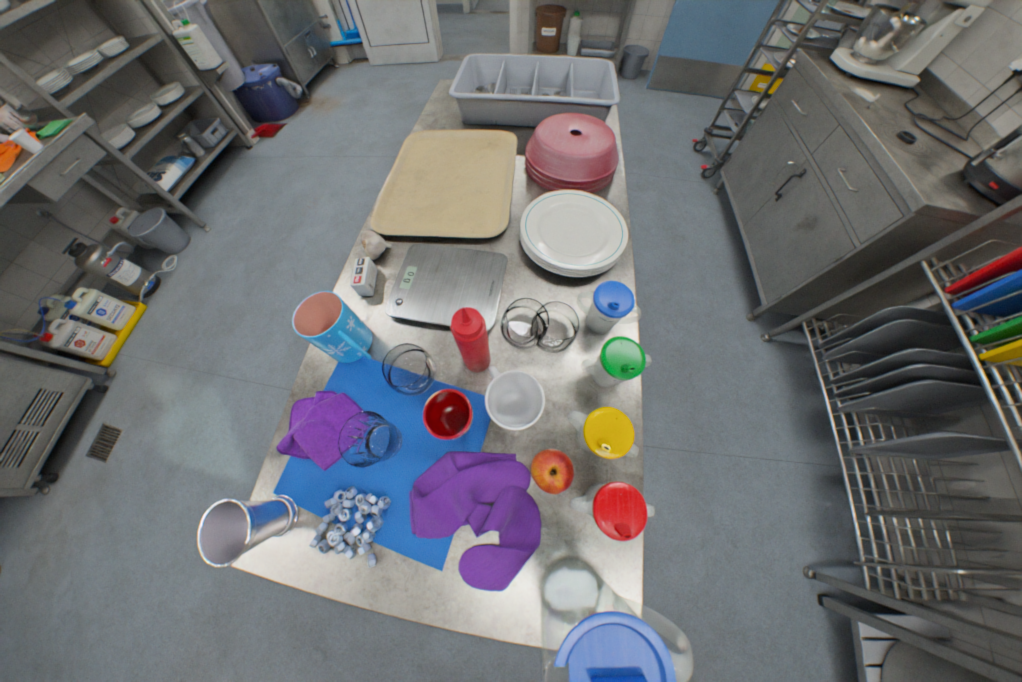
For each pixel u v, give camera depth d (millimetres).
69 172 1200
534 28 2568
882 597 756
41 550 1114
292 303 1670
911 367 806
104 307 1513
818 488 1158
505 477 460
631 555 411
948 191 739
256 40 2276
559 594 394
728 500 1166
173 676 935
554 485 402
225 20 2133
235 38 2263
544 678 943
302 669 961
